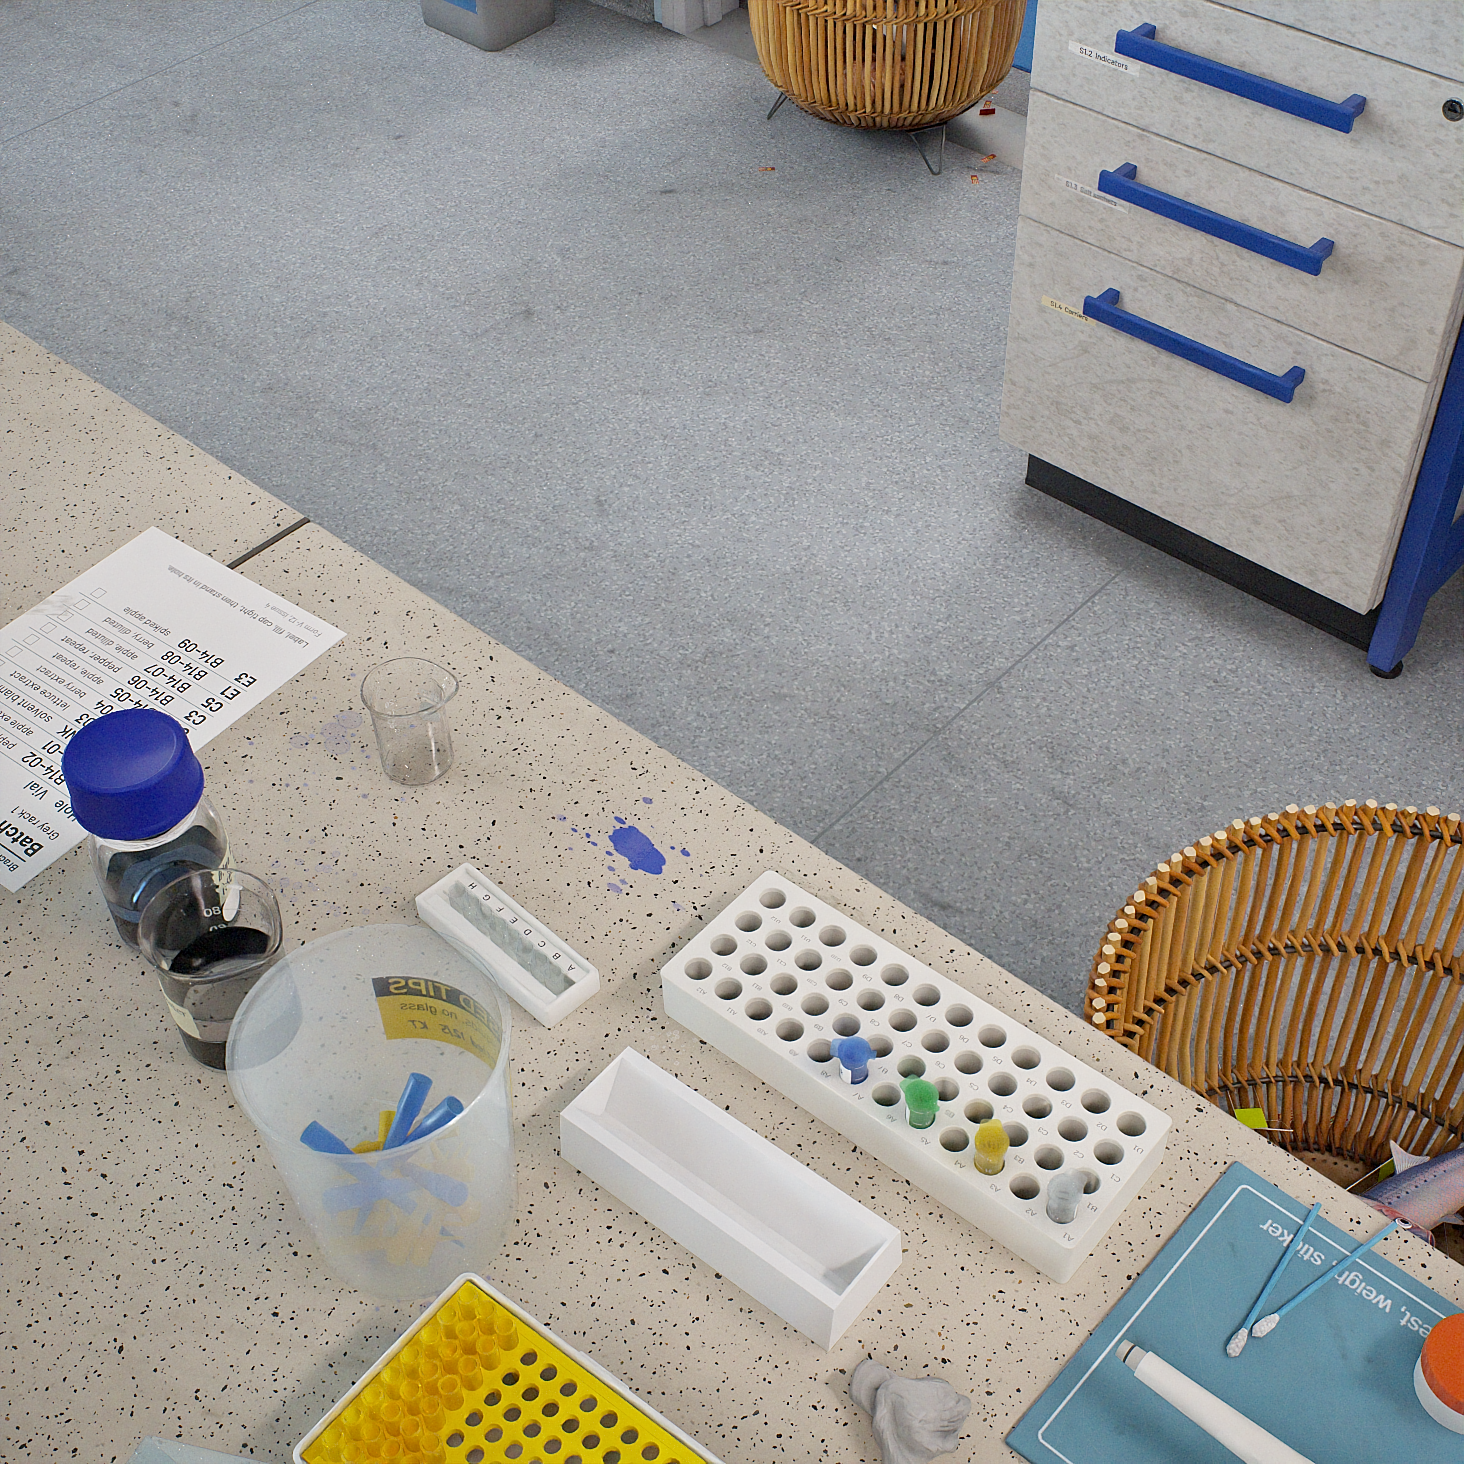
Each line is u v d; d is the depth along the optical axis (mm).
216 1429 688
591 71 3300
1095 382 2202
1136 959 1494
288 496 2509
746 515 2455
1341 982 1637
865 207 2966
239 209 3015
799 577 2368
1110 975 1424
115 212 3019
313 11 3490
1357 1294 709
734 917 810
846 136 3120
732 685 2239
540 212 2983
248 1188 757
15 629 990
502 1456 634
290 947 840
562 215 2975
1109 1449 671
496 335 2752
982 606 2322
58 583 1015
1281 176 1886
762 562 2390
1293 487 2089
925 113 2929
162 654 973
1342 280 1904
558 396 2645
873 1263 697
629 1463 631
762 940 801
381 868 870
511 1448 678
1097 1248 728
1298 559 2141
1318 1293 710
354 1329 714
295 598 1001
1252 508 2146
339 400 2653
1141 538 2393
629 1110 764
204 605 998
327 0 3520
